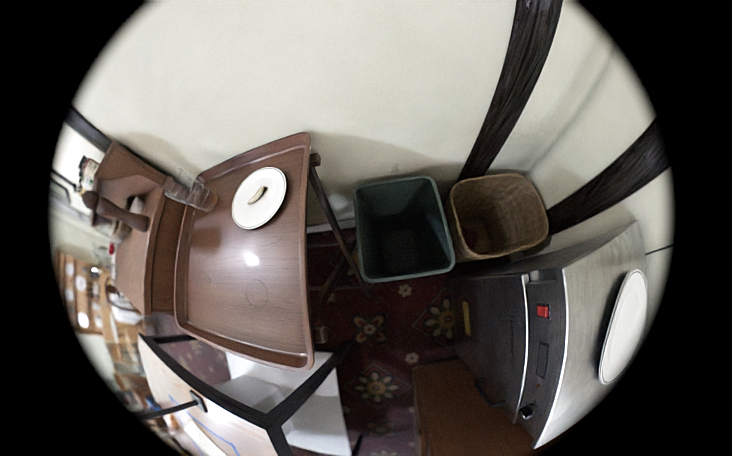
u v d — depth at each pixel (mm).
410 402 647
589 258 139
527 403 111
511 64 197
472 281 525
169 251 373
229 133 351
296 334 264
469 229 983
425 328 842
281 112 335
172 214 406
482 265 905
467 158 550
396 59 242
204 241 386
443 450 121
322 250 1132
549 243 536
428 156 539
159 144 286
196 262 367
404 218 917
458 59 227
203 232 399
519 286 268
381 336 870
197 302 321
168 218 388
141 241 306
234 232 372
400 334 856
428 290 924
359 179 643
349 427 599
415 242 1037
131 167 240
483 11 113
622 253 102
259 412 198
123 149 199
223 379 823
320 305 382
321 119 374
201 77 189
